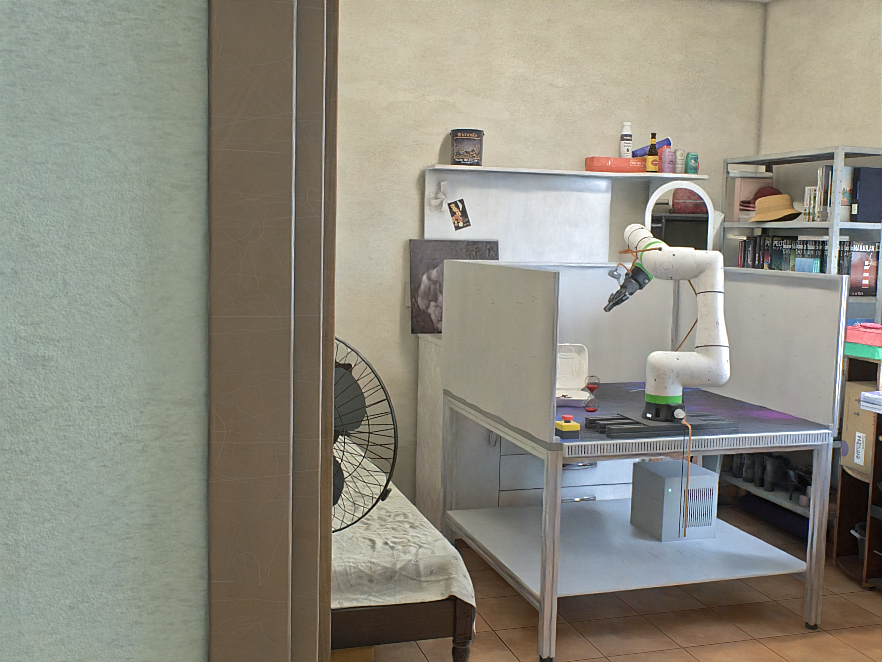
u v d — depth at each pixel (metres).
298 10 0.641
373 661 3.435
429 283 4.919
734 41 5.409
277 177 0.641
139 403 0.641
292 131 0.641
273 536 0.666
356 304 4.916
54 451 0.628
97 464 0.637
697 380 3.550
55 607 0.638
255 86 0.631
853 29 4.781
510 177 5.039
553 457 3.376
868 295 4.545
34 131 0.605
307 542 0.681
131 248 0.629
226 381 0.645
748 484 5.093
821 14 5.006
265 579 0.667
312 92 0.650
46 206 0.611
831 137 4.939
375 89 4.831
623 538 4.156
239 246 0.639
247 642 0.668
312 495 0.679
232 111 0.628
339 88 4.777
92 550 0.642
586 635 3.705
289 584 0.673
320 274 0.664
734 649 3.613
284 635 0.676
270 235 0.644
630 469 4.944
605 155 5.245
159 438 0.647
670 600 4.085
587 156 5.214
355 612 2.979
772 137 5.403
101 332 0.629
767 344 4.165
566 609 3.958
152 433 0.645
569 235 5.173
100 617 0.648
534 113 5.097
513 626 3.773
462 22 4.929
